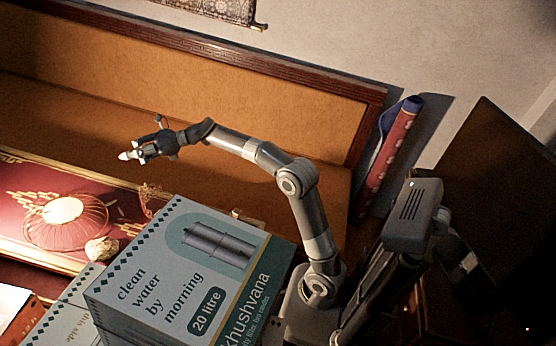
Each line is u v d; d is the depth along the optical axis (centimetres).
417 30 173.2
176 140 116.1
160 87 215.1
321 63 194.7
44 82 234.7
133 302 59.9
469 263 150.8
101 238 133.3
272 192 196.6
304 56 194.2
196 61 198.5
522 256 125.8
